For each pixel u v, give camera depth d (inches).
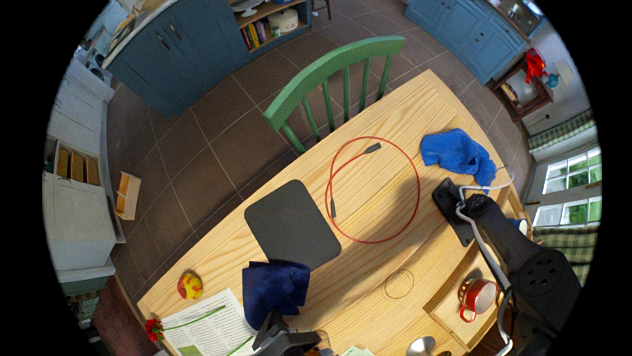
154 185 45.15
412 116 17.46
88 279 22.20
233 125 48.37
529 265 3.40
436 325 13.92
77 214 20.36
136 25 14.27
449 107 17.90
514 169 48.40
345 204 15.93
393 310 14.38
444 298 12.97
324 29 55.59
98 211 31.63
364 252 15.30
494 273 5.15
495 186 16.49
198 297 12.83
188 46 30.18
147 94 31.02
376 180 16.30
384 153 16.72
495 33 30.85
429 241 15.47
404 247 15.38
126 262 40.03
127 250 40.90
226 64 44.73
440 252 15.30
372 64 52.74
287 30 48.67
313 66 13.29
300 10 45.69
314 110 49.31
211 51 37.11
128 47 16.30
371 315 14.31
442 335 13.63
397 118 17.36
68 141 18.97
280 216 15.56
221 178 45.91
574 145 21.74
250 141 47.62
